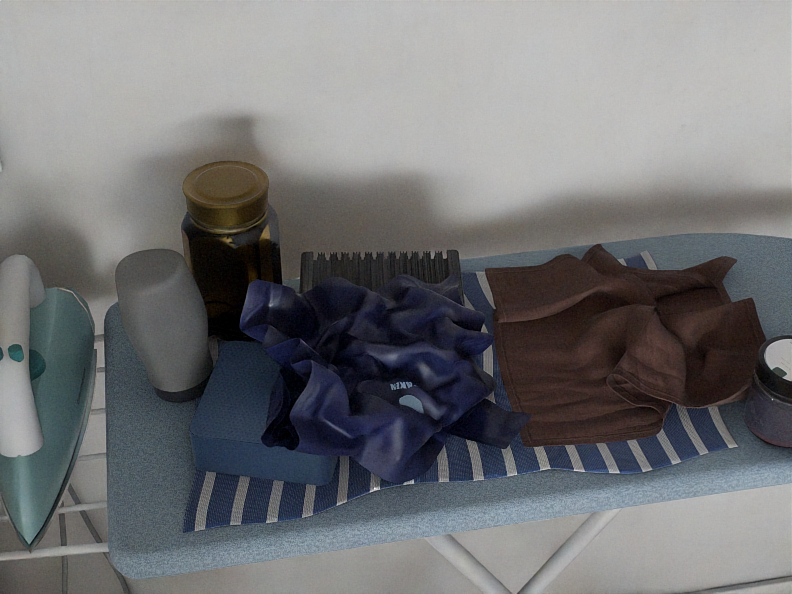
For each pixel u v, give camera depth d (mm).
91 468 1557
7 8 1169
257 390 1123
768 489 1849
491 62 1305
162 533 1057
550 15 1284
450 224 1428
